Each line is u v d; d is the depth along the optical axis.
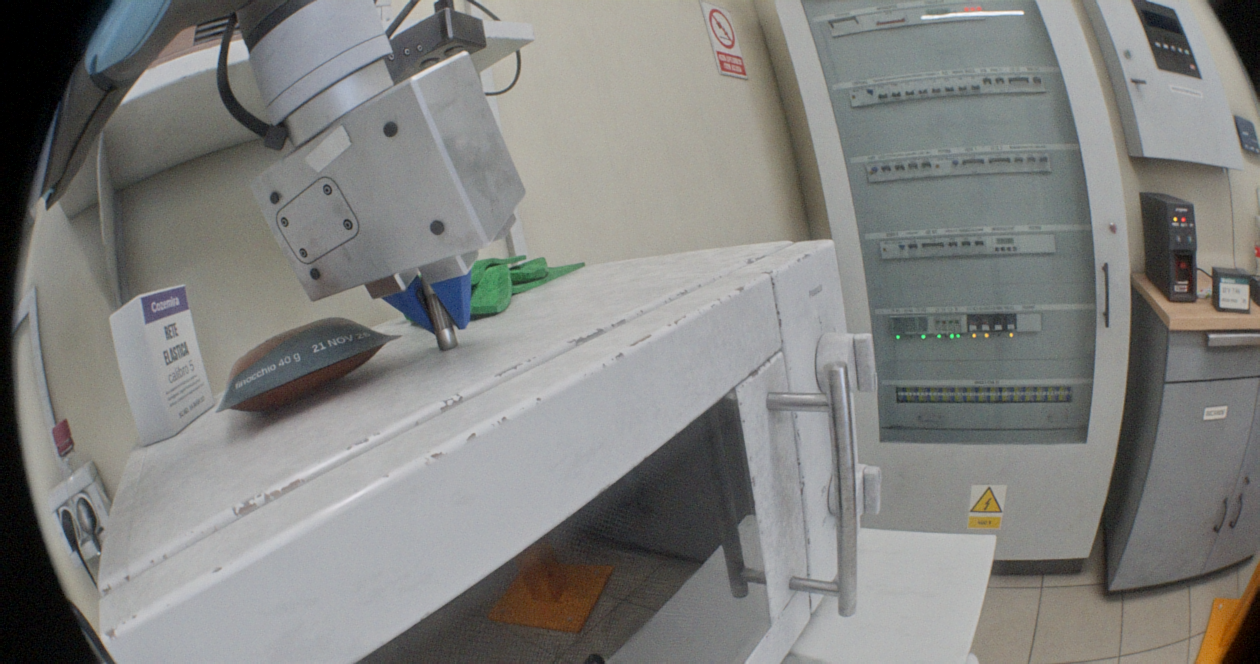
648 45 0.997
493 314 0.335
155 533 0.087
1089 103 0.760
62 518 0.137
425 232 0.198
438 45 0.242
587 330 0.228
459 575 0.135
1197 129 0.590
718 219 1.186
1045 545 1.130
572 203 0.840
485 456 0.146
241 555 0.084
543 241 0.794
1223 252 0.732
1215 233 0.743
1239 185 0.584
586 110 0.861
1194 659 0.383
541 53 0.774
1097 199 0.836
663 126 1.033
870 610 0.355
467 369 0.205
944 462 1.276
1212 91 0.470
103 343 0.267
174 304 0.230
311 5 0.133
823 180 1.241
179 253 0.359
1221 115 0.479
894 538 0.432
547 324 0.260
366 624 0.108
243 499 0.110
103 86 0.057
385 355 0.282
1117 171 0.774
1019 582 1.209
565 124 0.824
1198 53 0.445
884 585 0.377
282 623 0.088
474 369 0.203
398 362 0.252
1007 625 1.071
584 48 0.851
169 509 0.104
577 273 0.459
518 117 0.746
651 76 1.004
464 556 0.137
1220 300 0.574
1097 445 0.983
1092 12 0.746
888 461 1.376
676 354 0.218
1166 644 0.568
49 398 0.169
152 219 0.320
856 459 0.412
